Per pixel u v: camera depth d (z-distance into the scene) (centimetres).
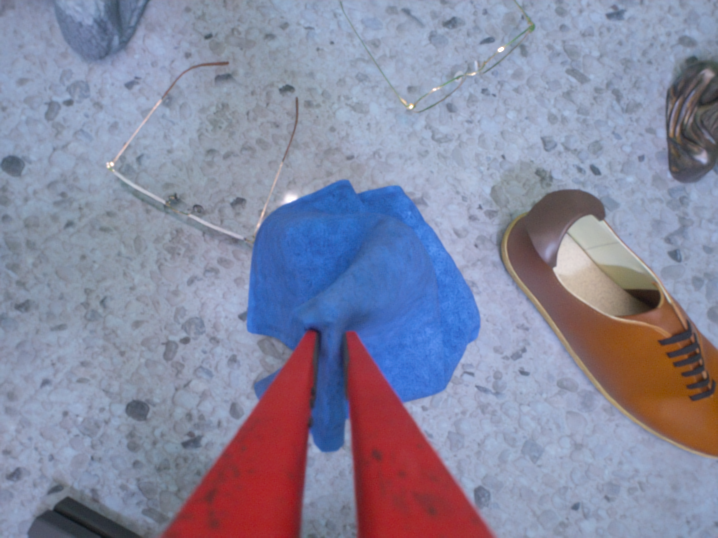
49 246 40.2
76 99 41.0
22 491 39.0
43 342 39.7
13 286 40.0
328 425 16.0
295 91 41.6
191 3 41.8
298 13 42.0
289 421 9.3
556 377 40.6
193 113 41.2
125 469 39.3
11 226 40.2
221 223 40.7
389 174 41.3
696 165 39.3
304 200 40.4
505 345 40.7
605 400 40.6
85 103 41.0
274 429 8.9
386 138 41.5
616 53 42.5
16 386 39.5
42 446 39.2
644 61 42.5
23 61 41.1
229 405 39.8
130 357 39.8
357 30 42.0
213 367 40.0
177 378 39.8
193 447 39.5
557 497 40.0
